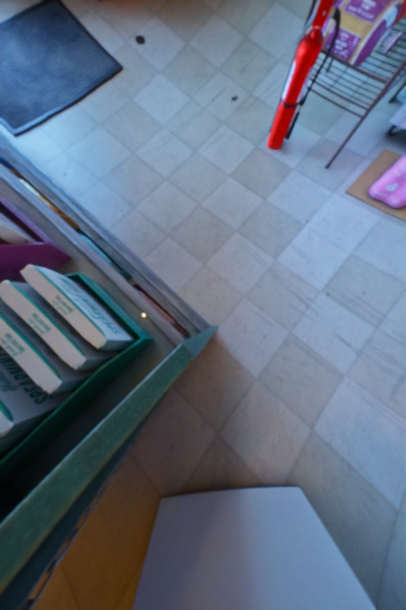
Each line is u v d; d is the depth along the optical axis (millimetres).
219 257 968
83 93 1244
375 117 1185
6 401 106
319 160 1127
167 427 764
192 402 786
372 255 964
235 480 721
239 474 726
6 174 217
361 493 721
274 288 921
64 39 1329
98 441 65
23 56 1285
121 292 185
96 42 1335
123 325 160
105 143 1167
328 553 540
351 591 489
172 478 724
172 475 726
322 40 854
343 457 743
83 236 351
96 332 112
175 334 171
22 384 118
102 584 673
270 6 1408
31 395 117
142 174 1113
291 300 904
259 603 466
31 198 211
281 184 1089
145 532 693
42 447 144
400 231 996
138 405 73
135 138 1180
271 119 1211
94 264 193
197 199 1067
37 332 113
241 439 752
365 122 1180
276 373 815
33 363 108
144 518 700
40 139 1160
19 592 127
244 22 1388
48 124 1188
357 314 885
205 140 1178
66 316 115
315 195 1066
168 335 173
